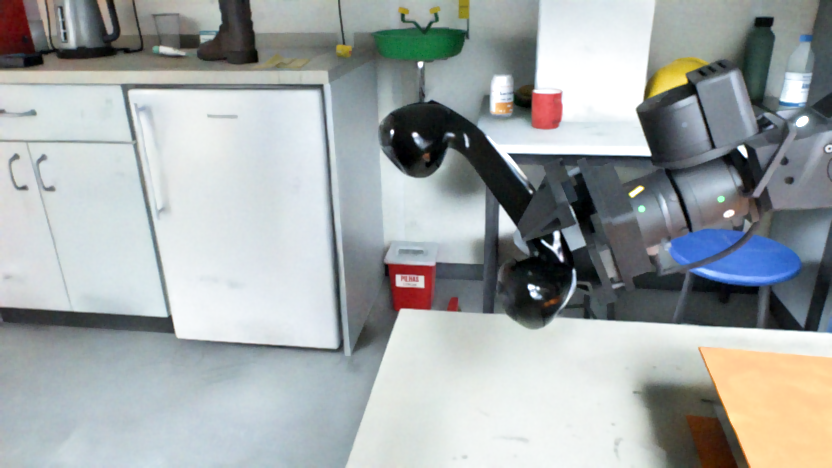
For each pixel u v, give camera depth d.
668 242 0.493
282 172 1.704
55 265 1.984
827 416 0.438
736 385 0.474
